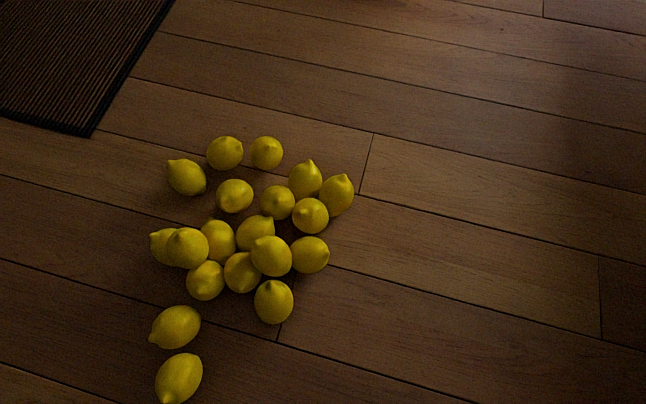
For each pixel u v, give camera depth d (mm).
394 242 650
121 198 687
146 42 842
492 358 572
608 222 664
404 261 636
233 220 668
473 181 699
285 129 750
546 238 652
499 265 633
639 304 605
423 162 716
